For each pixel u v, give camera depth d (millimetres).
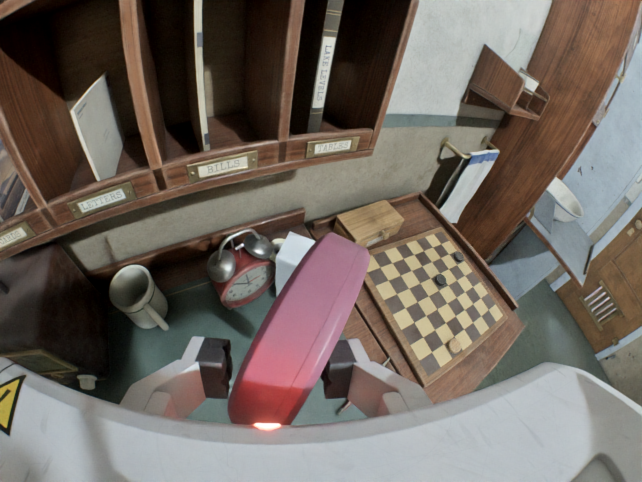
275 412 65
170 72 237
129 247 397
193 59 163
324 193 572
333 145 274
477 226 944
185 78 253
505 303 528
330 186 564
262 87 235
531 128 623
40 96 122
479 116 639
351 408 352
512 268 1384
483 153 647
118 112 233
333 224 605
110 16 148
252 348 69
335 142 272
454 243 614
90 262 363
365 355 85
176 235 442
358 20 238
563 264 639
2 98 69
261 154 238
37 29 88
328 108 354
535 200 686
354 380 80
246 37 240
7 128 82
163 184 204
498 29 398
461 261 569
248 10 213
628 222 904
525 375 55
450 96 517
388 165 609
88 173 210
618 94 516
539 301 1495
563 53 415
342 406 349
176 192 218
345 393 83
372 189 653
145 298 326
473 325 464
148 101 148
